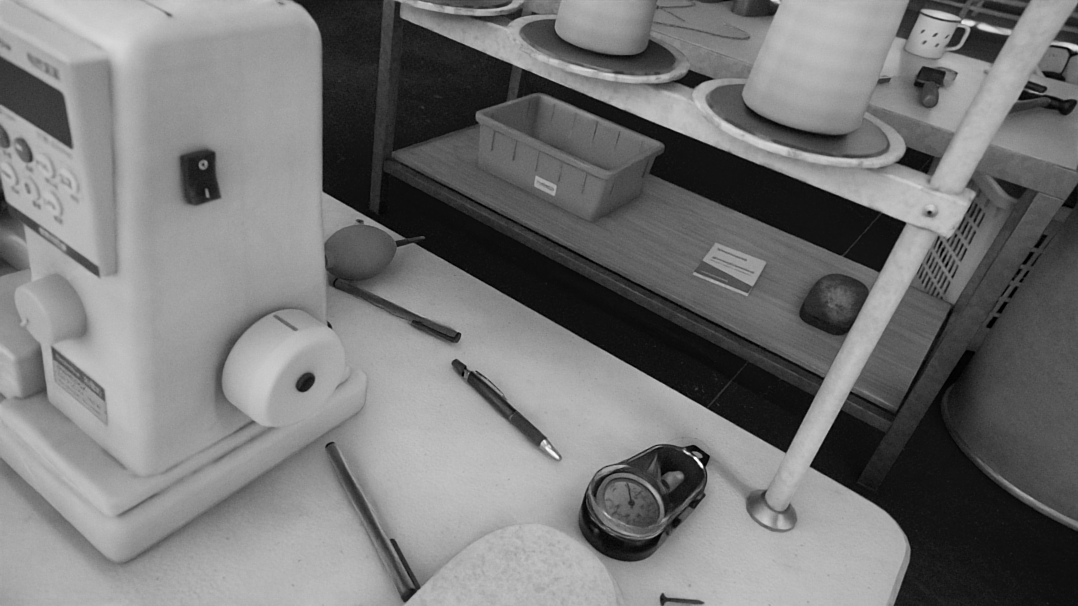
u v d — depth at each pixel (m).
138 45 0.350
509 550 0.520
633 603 0.535
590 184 2.153
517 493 0.596
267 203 0.449
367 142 2.851
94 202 0.379
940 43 1.872
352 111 3.059
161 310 0.424
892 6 0.436
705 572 0.567
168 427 0.469
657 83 0.543
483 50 0.609
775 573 0.578
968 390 1.987
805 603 0.561
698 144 3.425
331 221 0.879
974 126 0.440
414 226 2.409
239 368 0.467
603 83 0.558
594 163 2.482
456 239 2.389
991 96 0.431
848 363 0.533
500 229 2.156
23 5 0.377
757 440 0.696
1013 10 7.497
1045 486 1.813
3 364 0.505
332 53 3.559
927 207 0.463
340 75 3.352
